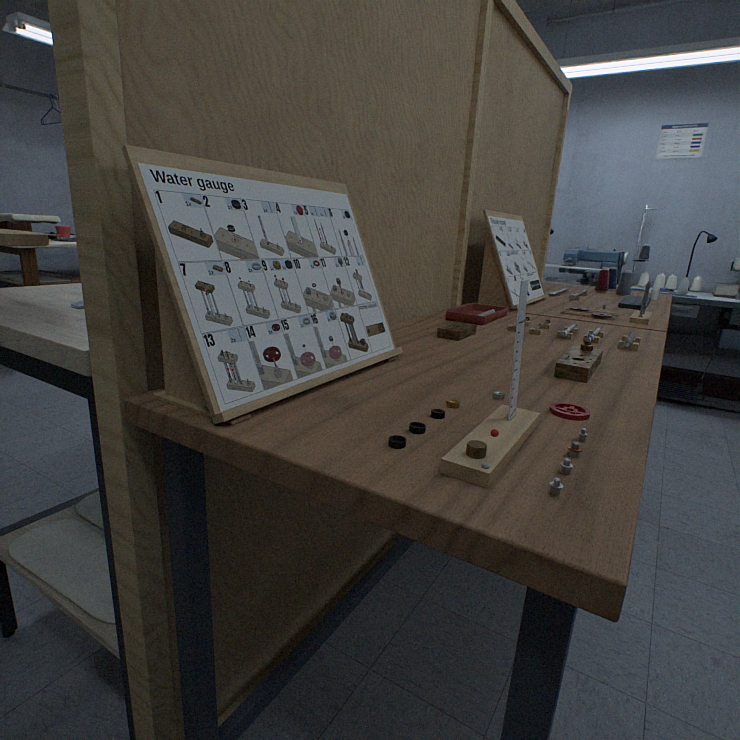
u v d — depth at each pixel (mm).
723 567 1696
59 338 723
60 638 1276
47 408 2765
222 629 948
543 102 2070
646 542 1815
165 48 626
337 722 1097
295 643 1178
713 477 2354
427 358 916
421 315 1445
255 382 618
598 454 543
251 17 729
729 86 3197
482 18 1382
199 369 558
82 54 529
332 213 841
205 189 621
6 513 1790
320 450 518
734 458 2578
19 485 1976
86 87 538
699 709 1172
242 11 714
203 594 739
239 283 633
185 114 668
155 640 780
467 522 402
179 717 893
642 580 1610
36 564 1104
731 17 3120
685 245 3511
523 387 770
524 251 1812
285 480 503
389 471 480
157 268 596
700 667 1289
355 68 960
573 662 1284
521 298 548
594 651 1322
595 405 704
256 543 986
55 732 1045
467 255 1666
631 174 3592
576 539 387
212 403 560
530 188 2155
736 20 3110
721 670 1283
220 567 908
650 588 1574
